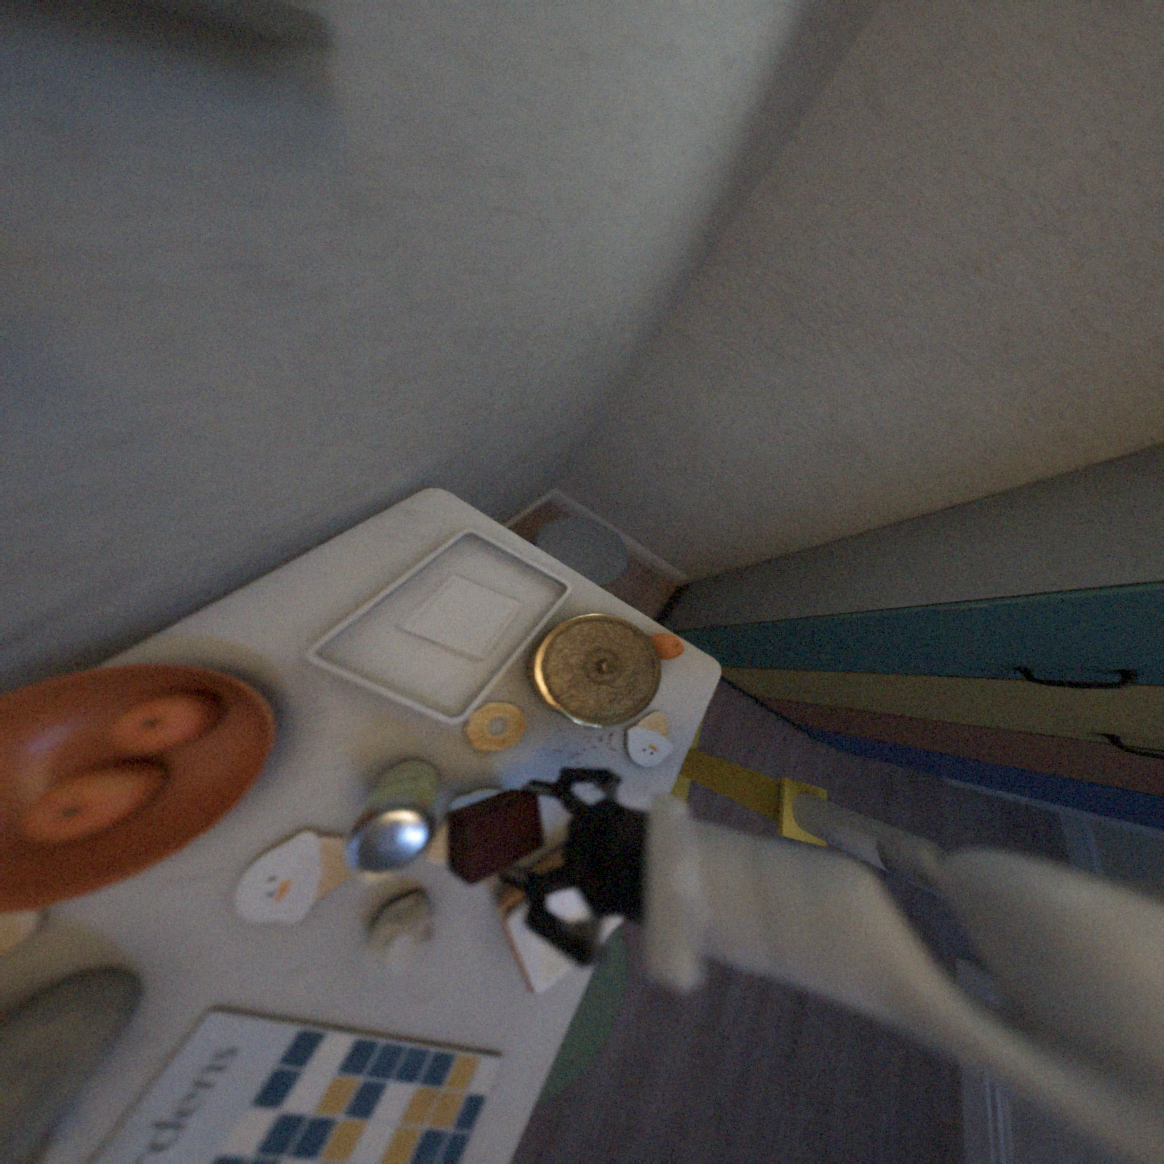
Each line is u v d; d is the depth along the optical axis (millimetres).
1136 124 346
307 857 279
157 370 175
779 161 468
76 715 261
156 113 119
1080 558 465
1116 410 510
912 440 665
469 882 229
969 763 952
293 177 155
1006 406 563
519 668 422
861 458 737
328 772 313
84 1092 209
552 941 202
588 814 254
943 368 561
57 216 121
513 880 246
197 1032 230
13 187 111
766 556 1135
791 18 288
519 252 281
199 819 254
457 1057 271
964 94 374
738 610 1005
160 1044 226
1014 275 455
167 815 260
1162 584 387
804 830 632
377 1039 259
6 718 233
